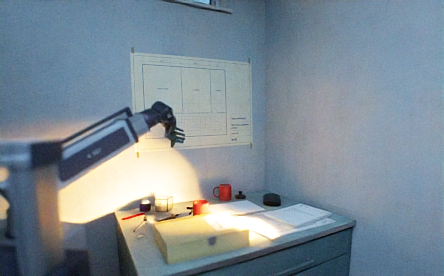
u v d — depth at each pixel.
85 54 1.390
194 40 1.681
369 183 1.258
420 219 1.040
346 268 1.322
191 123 1.698
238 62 1.840
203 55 1.716
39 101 1.300
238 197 1.732
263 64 1.943
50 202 0.505
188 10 1.649
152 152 1.597
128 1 1.475
